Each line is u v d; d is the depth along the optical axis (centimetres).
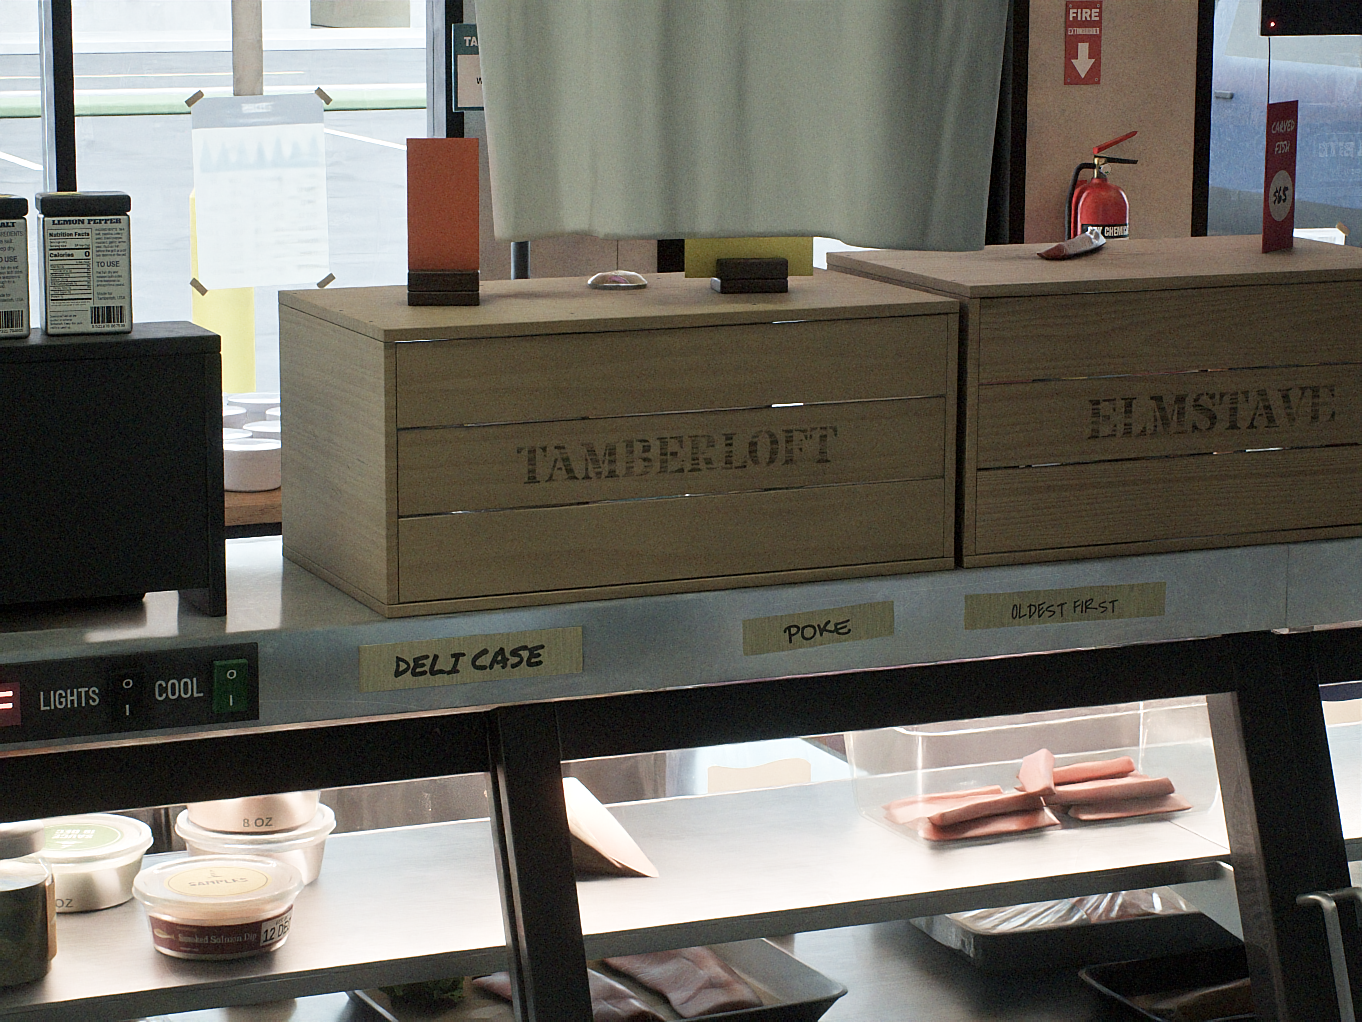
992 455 242.9
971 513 242.9
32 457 219.4
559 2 234.5
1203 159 831.8
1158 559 249.1
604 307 234.3
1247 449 251.2
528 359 227.0
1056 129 814.6
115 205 221.1
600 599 232.0
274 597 232.5
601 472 230.6
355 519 230.6
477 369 225.6
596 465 230.4
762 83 232.4
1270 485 252.4
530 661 230.2
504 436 227.3
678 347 231.3
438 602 227.2
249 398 571.2
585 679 232.1
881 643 240.9
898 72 226.5
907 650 241.9
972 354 240.8
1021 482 244.1
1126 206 807.7
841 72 230.5
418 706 227.5
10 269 219.1
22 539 220.1
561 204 237.3
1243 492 251.6
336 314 231.3
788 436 236.0
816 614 238.4
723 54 231.7
